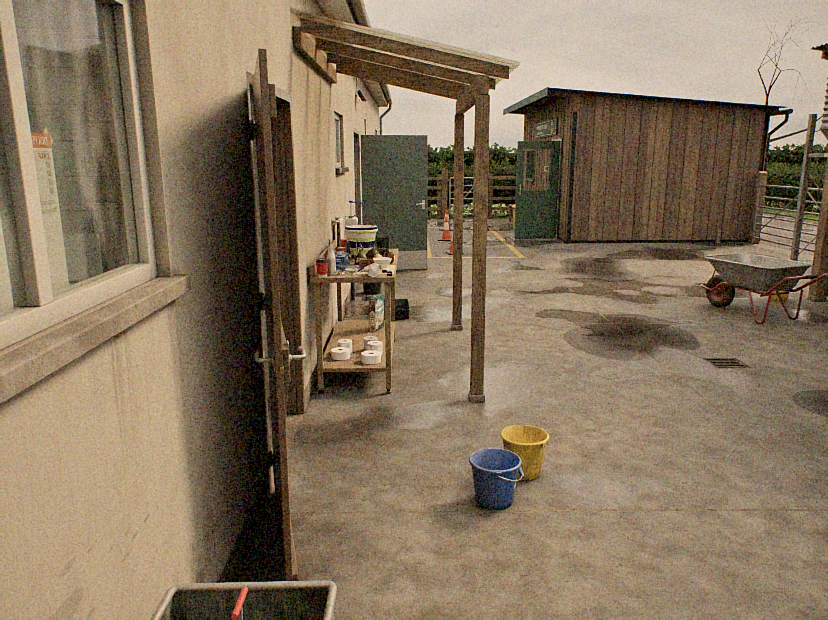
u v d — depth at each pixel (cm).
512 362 558.4
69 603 141.3
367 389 493.5
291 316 430.2
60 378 137.2
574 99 1267.5
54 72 421.6
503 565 281.5
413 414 445.5
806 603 259.8
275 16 360.1
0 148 130.6
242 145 286.1
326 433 415.1
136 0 182.8
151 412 184.5
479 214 440.1
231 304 266.7
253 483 303.2
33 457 127.6
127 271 179.9
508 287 880.8
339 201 680.2
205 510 232.7
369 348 508.1
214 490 243.2
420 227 999.4
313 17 503.9
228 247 262.8
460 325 662.5
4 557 119.0
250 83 301.7
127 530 169.3
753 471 366.4
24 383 116.9
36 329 135.7
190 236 217.6
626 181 1302.8
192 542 219.1
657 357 572.8
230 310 265.2
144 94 188.2
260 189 269.1
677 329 665.7
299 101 435.9
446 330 661.8
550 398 475.1
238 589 172.9
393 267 503.8
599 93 1265.8
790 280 685.6
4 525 118.9
